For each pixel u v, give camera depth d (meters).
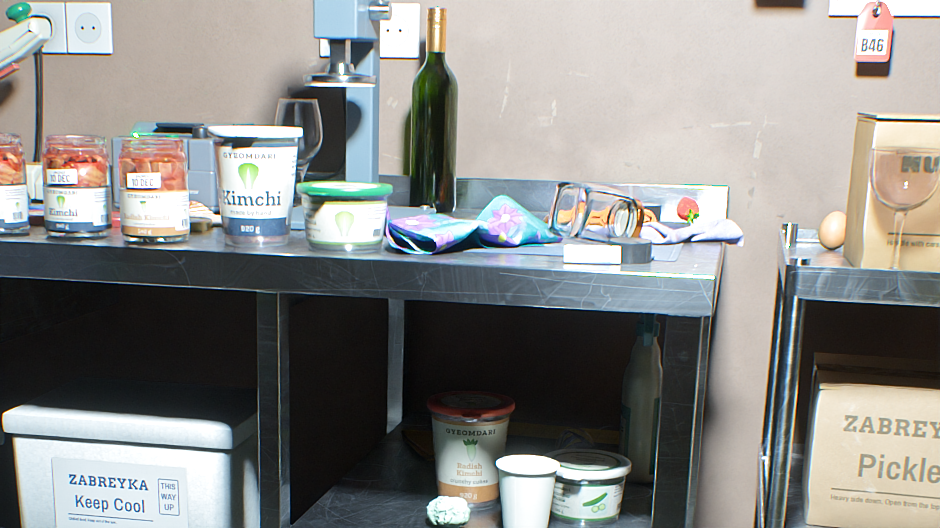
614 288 1.493
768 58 2.058
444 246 1.597
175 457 1.806
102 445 1.824
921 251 1.709
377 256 1.576
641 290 1.487
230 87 2.275
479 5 2.140
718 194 2.093
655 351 1.889
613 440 2.133
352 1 1.812
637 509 1.797
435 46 2.058
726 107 2.092
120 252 1.626
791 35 2.042
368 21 1.872
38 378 2.514
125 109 2.331
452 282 1.536
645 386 1.870
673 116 2.114
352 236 1.594
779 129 2.082
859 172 1.789
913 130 1.674
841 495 1.801
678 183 2.140
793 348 1.658
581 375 2.261
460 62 2.171
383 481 1.901
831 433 1.783
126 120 2.336
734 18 2.055
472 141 2.201
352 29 1.822
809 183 2.092
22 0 2.323
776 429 1.693
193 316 2.404
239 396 1.961
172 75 2.294
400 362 2.257
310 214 1.601
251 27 2.239
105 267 1.636
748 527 2.262
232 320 2.388
